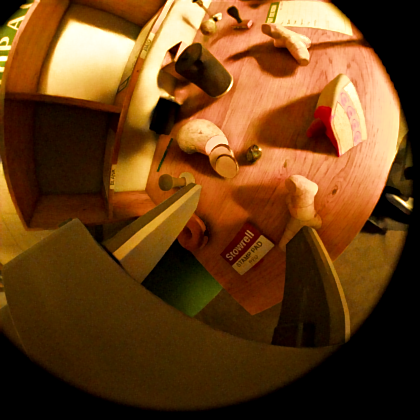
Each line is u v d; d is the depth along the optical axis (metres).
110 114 0.328
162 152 0.454
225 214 0.261
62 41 0.123
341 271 0.275
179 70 0.183
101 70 0.239
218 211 0.276
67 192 0.348
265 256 0.185
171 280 0.515
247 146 0.222
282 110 0.161
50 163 0.273
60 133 0.259
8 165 0.112
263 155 0.198
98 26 0.149
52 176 0.292
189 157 0.347
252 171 0.216
